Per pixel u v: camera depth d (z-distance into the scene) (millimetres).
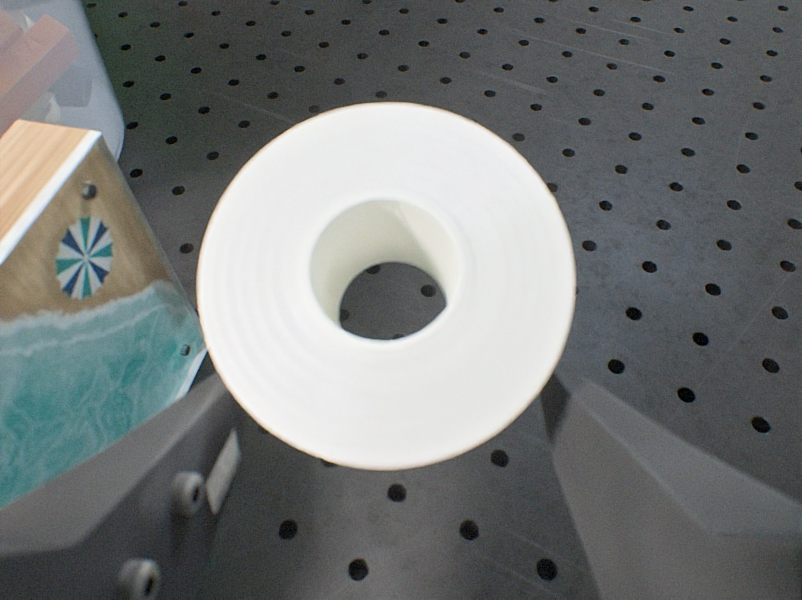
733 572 67
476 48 335
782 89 311
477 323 98
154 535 87
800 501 190
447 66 326
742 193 268
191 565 99
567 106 305
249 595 176
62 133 146
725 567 68
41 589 64
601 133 293
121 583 78
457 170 106
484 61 328
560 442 113
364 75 322
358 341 98
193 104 310
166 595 91
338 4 364
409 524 188
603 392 107
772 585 61
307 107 307
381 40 341
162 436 93
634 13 354
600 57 329
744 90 311
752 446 201
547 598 175
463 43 338
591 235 255
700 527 72
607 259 247
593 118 299
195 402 104
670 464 84
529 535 185
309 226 103
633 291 238
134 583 78
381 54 333
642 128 294
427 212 104
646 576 85
